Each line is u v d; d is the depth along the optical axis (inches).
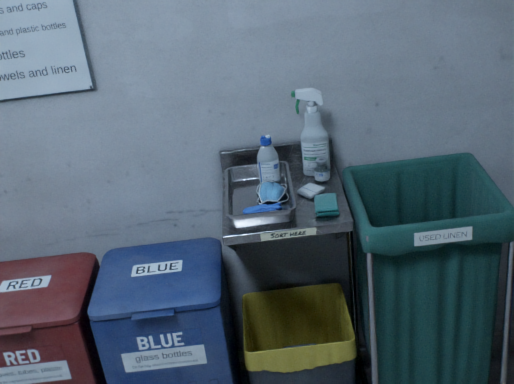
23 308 77.36
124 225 89.35
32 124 82.55
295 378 83.30
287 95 82.09
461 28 79.18
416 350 79.70
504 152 86.60
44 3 75.79
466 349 79.19
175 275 79.71
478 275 74.69
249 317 92.60
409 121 84.20
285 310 92.86
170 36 78.35
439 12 78.24
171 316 76.52
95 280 85.81
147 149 84.60
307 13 77.74
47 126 82.74
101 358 78.86
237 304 95.76
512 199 89.75
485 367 80.94
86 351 78.44
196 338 78.04
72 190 86.77
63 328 76.72
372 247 71.04
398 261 73.59
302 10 77.56
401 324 77.64
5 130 82.77
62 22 76.81
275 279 94.09
